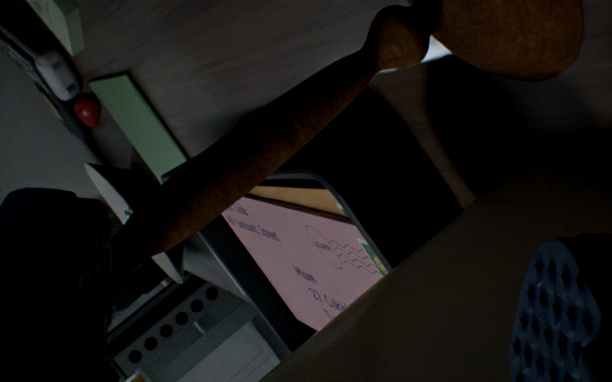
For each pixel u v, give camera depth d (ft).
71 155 3.059
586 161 0.720
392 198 0.935
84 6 1.816
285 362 0.700
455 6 0.634
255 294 1.805
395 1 0.798
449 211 0.969
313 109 0.606
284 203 1.302
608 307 0.294
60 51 2.344
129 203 2.567
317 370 0.656
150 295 19.852
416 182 0.949
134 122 2.138
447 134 0.887
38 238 0.291
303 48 1.039
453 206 0.990
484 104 0.791
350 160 0.933
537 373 0.343
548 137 0.742
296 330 1.834
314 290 1.482
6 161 2.979
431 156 0.950
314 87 0.611
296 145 0.606
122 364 13.851
